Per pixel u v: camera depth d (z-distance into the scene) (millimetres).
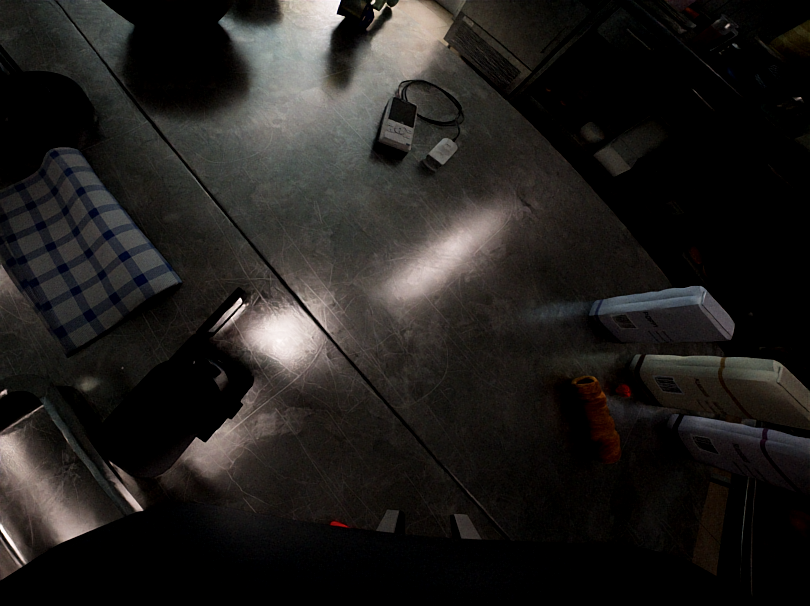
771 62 1033
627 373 414
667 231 1682
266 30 473
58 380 251
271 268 340
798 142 1027
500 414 343
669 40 1123
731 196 1614
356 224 382
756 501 422
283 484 268
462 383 344
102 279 280
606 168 1698
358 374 321
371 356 330
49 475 222
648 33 1163
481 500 303
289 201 370
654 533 336
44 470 222
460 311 376
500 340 376
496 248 426
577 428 361
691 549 341
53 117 298
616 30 1243
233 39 447
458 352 357
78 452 190
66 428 193
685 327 317
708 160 1610
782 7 1151
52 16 385
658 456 379
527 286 417
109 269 280
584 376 372
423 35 583
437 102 509
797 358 1559
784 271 1600
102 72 371
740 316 1602
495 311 389
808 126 1041
